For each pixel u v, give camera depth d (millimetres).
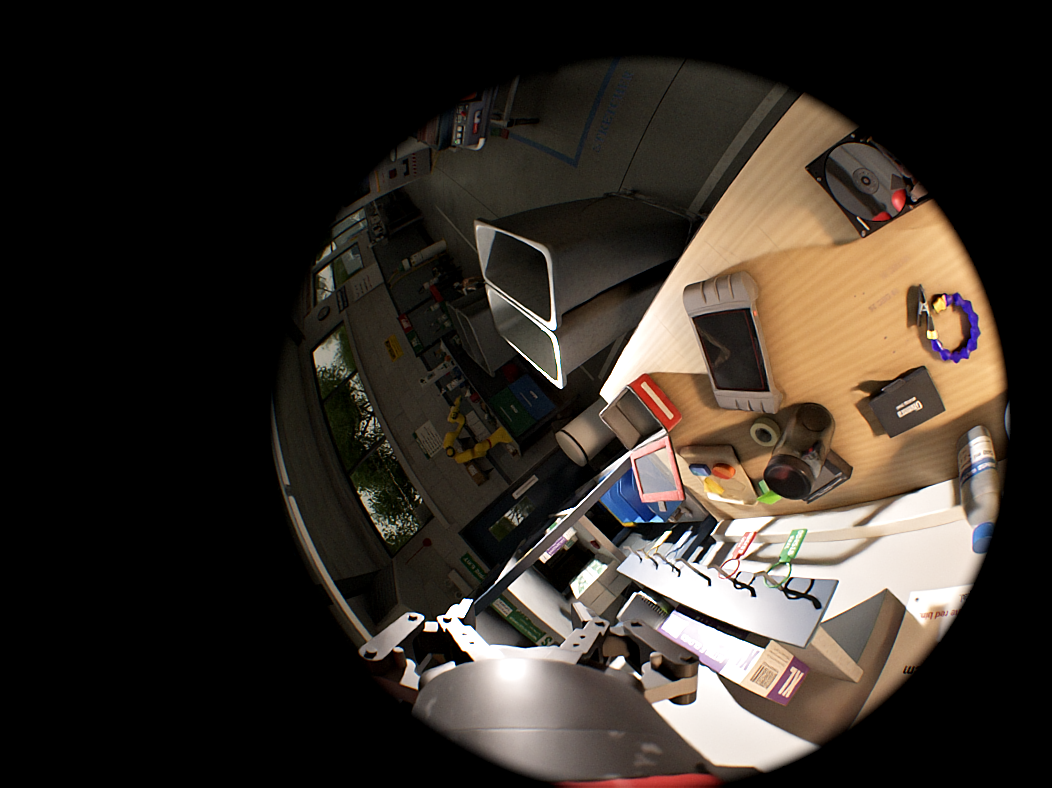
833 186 169
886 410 287
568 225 683
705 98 550
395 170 1570
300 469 1345
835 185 166
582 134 970
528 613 667
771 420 476
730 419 552
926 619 152
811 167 167
